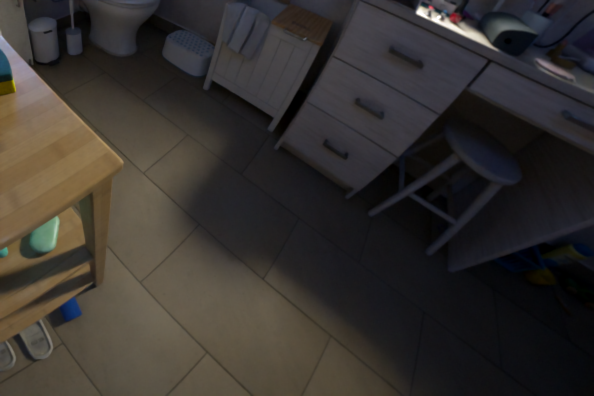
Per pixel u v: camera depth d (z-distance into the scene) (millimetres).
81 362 487
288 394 332
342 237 648
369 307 435
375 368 304
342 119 716
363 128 653
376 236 604
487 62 333
